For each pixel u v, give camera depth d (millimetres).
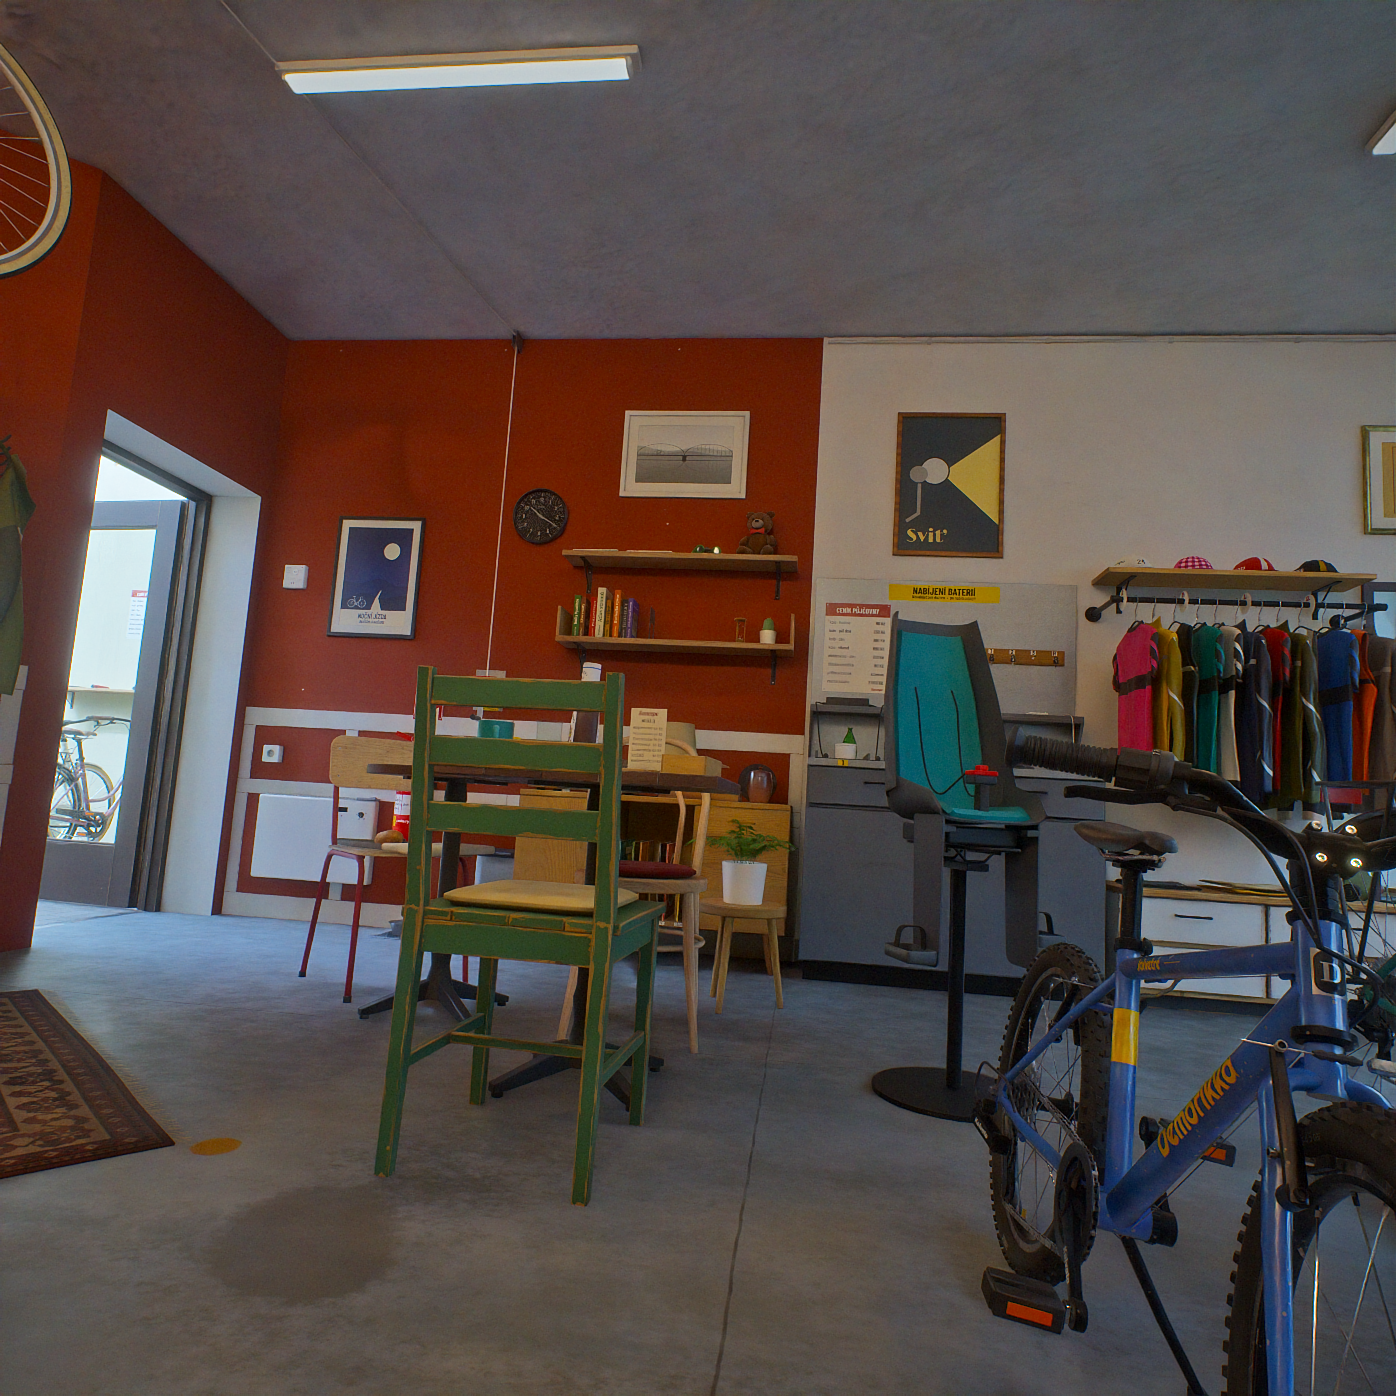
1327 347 4093
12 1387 978
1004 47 2688
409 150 3278
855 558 4243
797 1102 2099
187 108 3142
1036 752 867
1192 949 3455
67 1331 1081
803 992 3379
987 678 2508
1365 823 1895
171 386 3911
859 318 4207
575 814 1597
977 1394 1069
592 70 2796
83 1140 1624
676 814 4178
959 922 2258
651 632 4319
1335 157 3037
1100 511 4129
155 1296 1164
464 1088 2052
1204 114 2890
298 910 4362
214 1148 1634
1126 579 3929
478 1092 1950
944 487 4221
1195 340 4154
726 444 4377
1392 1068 694
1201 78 2755
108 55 2928
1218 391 4130
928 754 2473
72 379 3396
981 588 4139
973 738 2496
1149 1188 986
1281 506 4034
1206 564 3841
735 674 4245
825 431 4335
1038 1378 1107
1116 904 3550
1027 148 3085
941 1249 1424
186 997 2726
